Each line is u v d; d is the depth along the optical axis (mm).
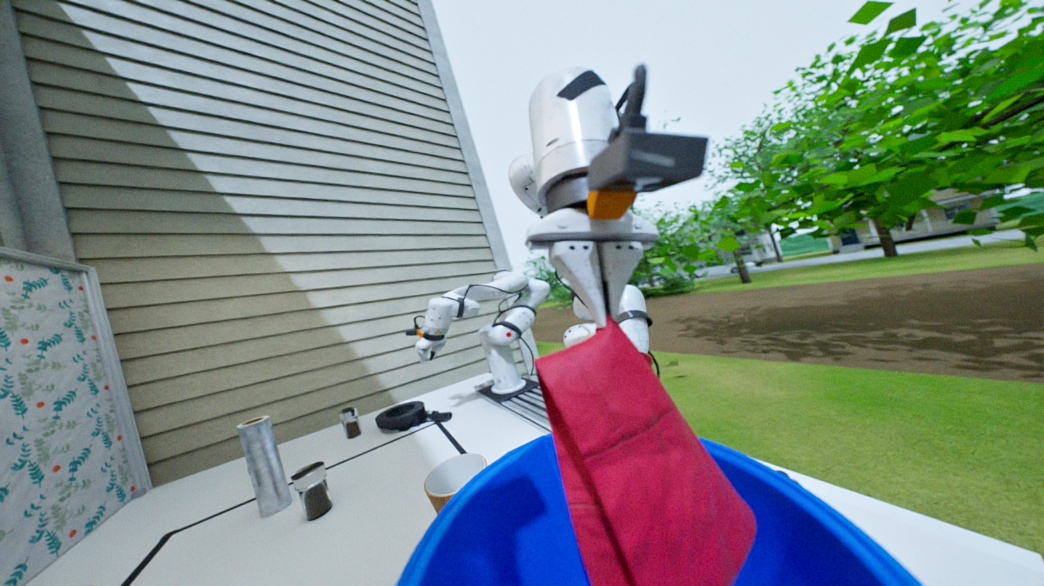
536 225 182
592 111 190
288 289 1060
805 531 164
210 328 926
